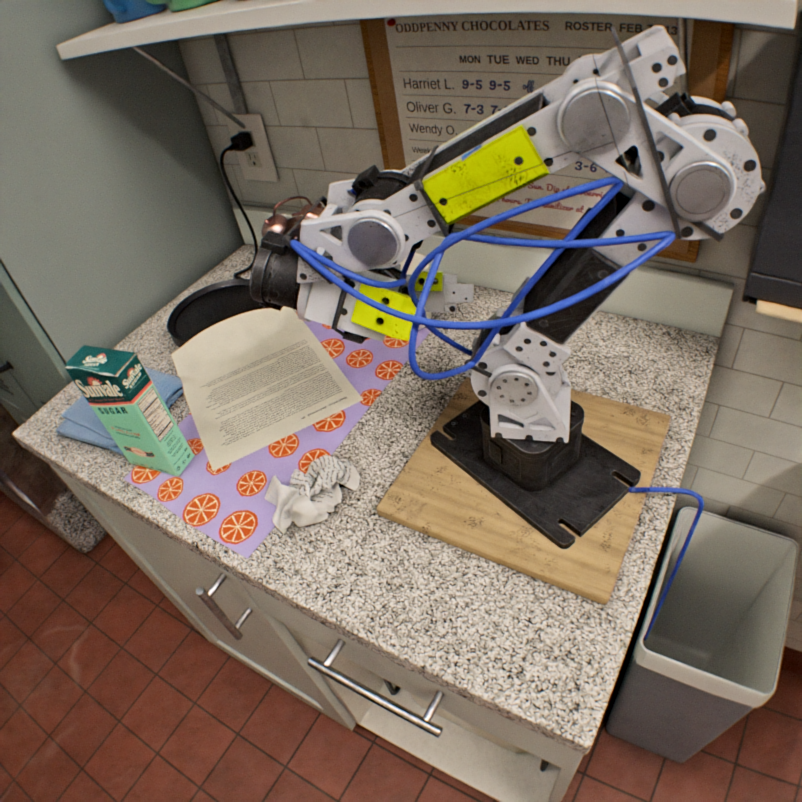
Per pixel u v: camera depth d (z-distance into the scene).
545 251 0.831
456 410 0.718
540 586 0.552
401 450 0.703
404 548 0.605
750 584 1.050
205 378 0.857
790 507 0.920
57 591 1.680
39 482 1.547
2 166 0.728
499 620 0.534
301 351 0.870
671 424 0.672
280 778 1.239
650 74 0.320
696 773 1.119
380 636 0.539
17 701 1.426
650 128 0.337
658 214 0.383
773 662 0.812
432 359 0.816
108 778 1.264
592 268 0.420
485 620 0.536
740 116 0.586
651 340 0.782
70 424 0.802
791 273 0.568
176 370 0.884
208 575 0.840
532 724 0.470
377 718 1.206
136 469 0.740
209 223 1.091
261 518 0.657
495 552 0.570
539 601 0.541
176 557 0.879
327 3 0.500
